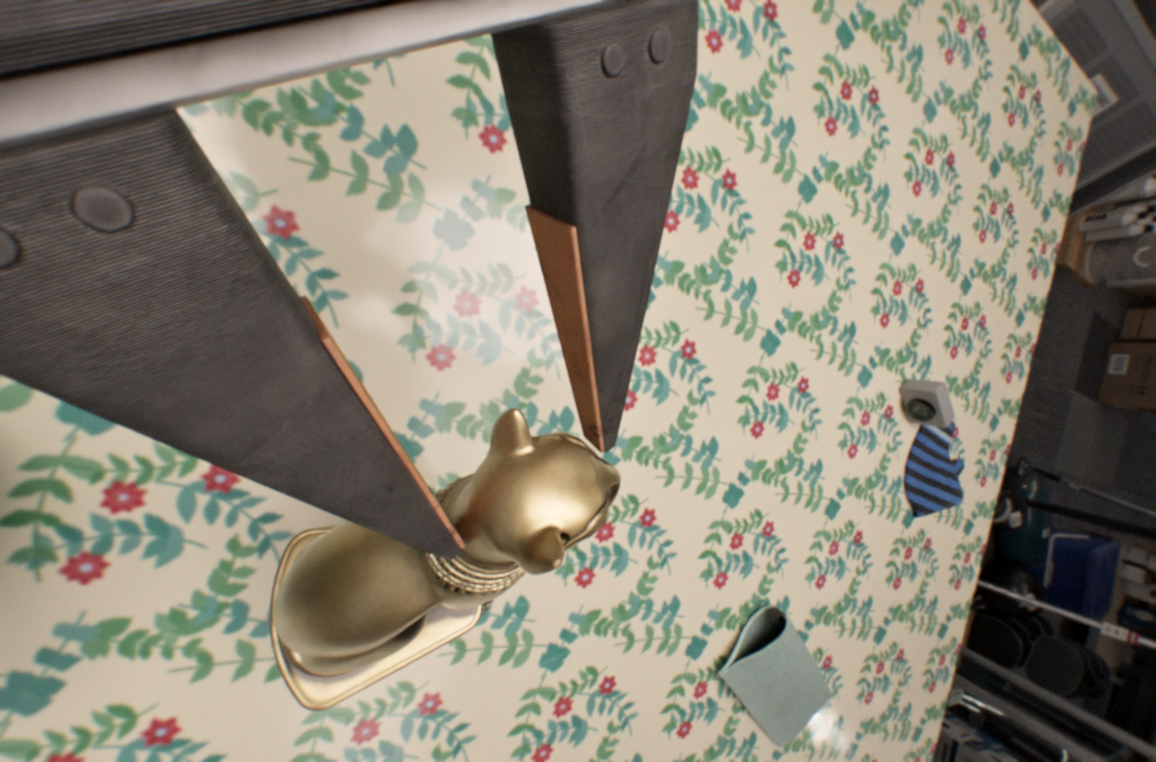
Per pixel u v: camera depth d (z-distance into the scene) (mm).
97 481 242
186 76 51
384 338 294
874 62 461
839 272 473
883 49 464
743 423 438
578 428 362
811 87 428
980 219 575
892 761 629
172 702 267
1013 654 2410
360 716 314
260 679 285
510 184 318
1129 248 2132
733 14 382
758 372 439
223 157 249
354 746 314
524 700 368
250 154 254
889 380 530
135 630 255
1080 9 1041
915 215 517
